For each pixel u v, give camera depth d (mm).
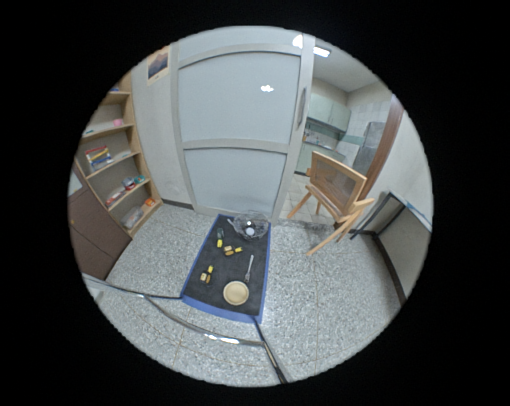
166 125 495
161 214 995
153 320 230
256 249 648
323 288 529
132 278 381
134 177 763
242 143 548
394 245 464
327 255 760
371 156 647
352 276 546
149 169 798
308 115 1485
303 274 644
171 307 355
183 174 750
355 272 567
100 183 337
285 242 883
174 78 229
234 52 156
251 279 492
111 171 438
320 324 312
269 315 419
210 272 491
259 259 594
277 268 693
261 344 104
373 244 778
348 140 1438
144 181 778
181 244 762
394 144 230
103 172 348
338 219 522
